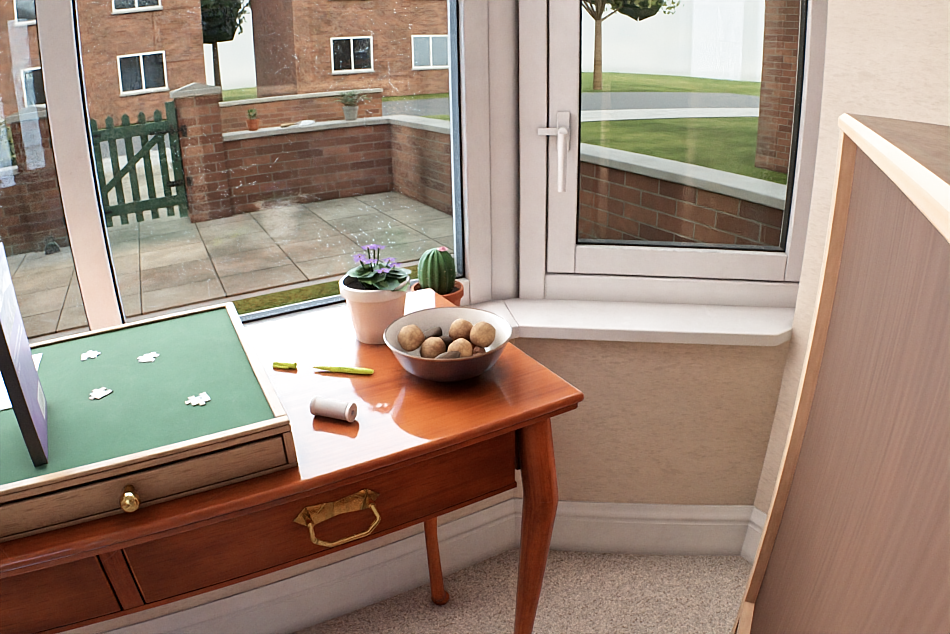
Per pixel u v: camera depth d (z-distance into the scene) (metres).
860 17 0.909
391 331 0.793
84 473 0.495
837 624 0.359
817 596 0.453
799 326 1.168
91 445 0.540
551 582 1.351
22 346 0.538
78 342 0.762
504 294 1.353
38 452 0.500
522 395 0.737
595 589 1.324
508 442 0.748
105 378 0.668
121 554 0.540
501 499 1.410
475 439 0.682
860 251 0.577
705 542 1.386
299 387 0.758
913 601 0.231
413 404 0.721
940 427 0.253
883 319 0.426
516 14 1.158
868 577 0.317
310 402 0.688
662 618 1.232
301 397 0.735
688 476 1.344
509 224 1.299
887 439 0.351
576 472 1.378
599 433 1.332
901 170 0.333
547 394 0.738
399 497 0.691
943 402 0.255
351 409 0.680
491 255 1.321
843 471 0.477
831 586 0.411
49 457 0.517
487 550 1.418
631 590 1.315
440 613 1.270
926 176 0.287
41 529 0.485
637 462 1.347
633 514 1.385
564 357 1.277
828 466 0.559
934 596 0.208
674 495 1.368
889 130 0.512
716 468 1.327
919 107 0.861
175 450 0.535
